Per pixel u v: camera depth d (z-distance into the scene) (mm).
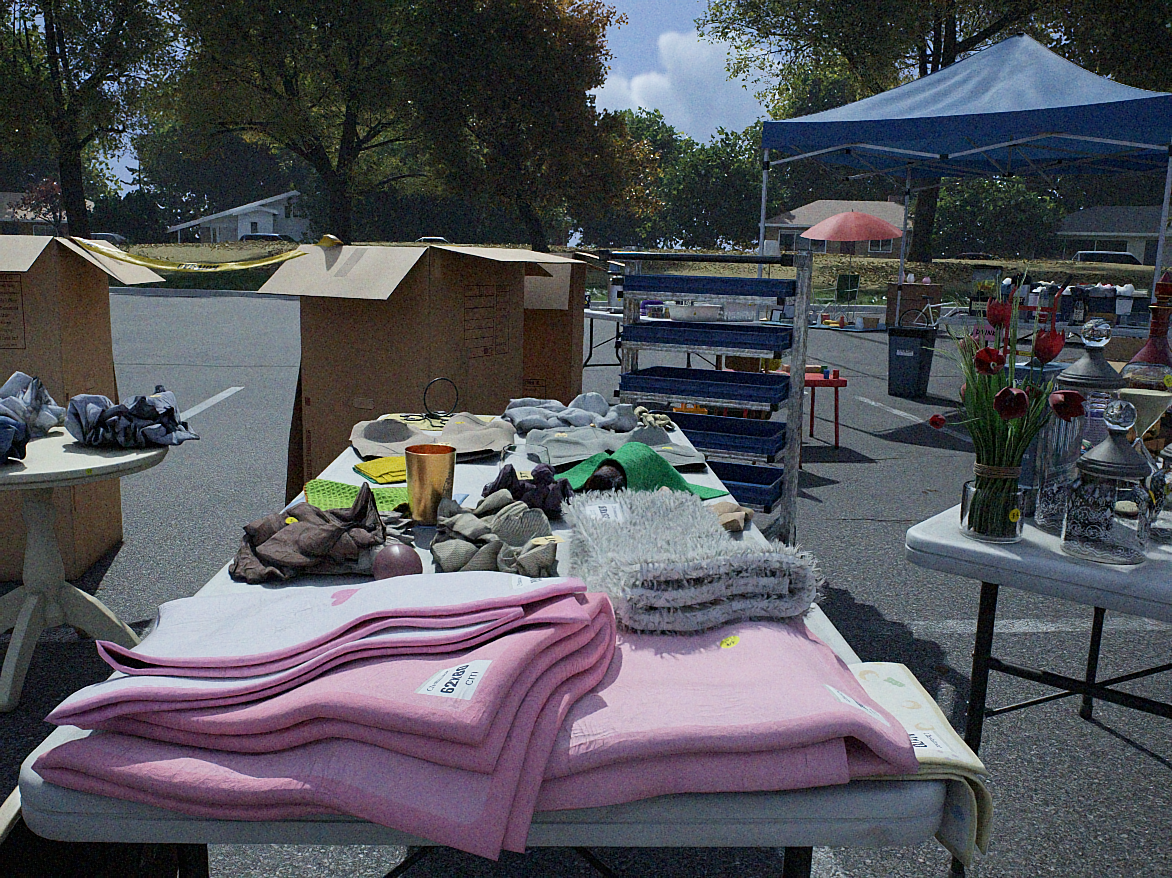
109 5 32857
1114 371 1497
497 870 1847
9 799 794
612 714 756
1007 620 3256
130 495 4548
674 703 764
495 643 763
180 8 30099
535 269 3751
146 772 712
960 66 8088
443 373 3177
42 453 2480
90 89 33056
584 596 905
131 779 708
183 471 5071
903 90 8052
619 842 764
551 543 1222
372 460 1849
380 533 1292
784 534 3652
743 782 729
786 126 7979
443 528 1319
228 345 11776
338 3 31883
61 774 731
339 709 706
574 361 4271
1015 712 2573
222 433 6148
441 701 710
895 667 968
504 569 1213
